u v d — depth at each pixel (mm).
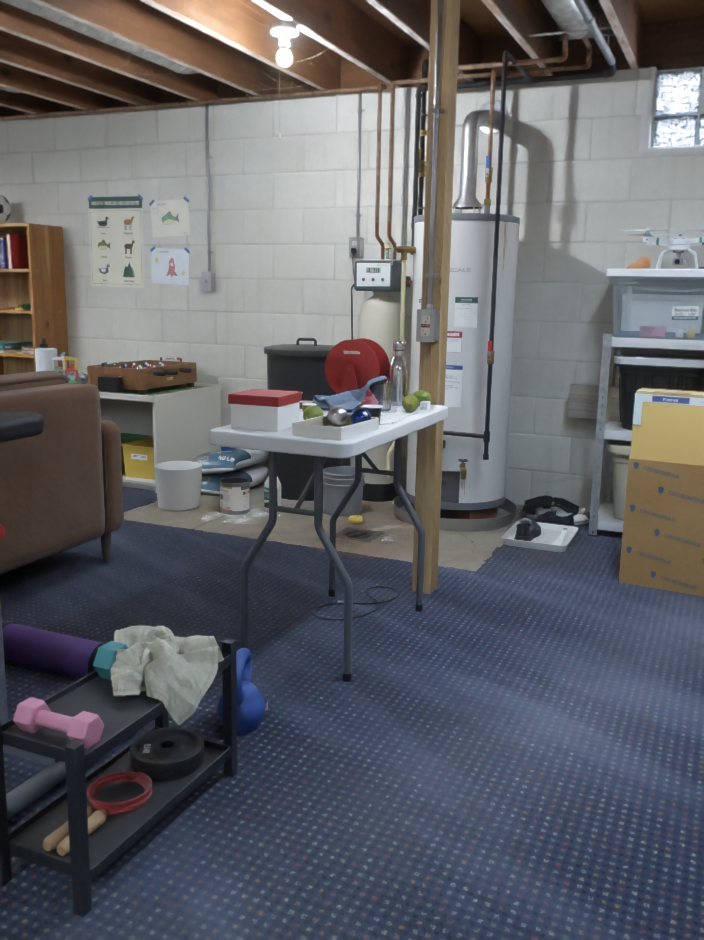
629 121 4198
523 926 1574
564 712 2387
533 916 1600
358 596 3268
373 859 1752
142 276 5488
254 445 2398
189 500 4505
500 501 4349
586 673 2637
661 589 3410
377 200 4581
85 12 3559
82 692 1808
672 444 3303
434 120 2965
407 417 2777
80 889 1567
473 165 4135
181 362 5370
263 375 5262
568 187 4364
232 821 1869
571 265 4424
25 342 5847
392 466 4770
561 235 4418
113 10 3710
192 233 5289
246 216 5120
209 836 1816
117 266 5551
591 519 4139
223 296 5278
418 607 3121
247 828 1846
